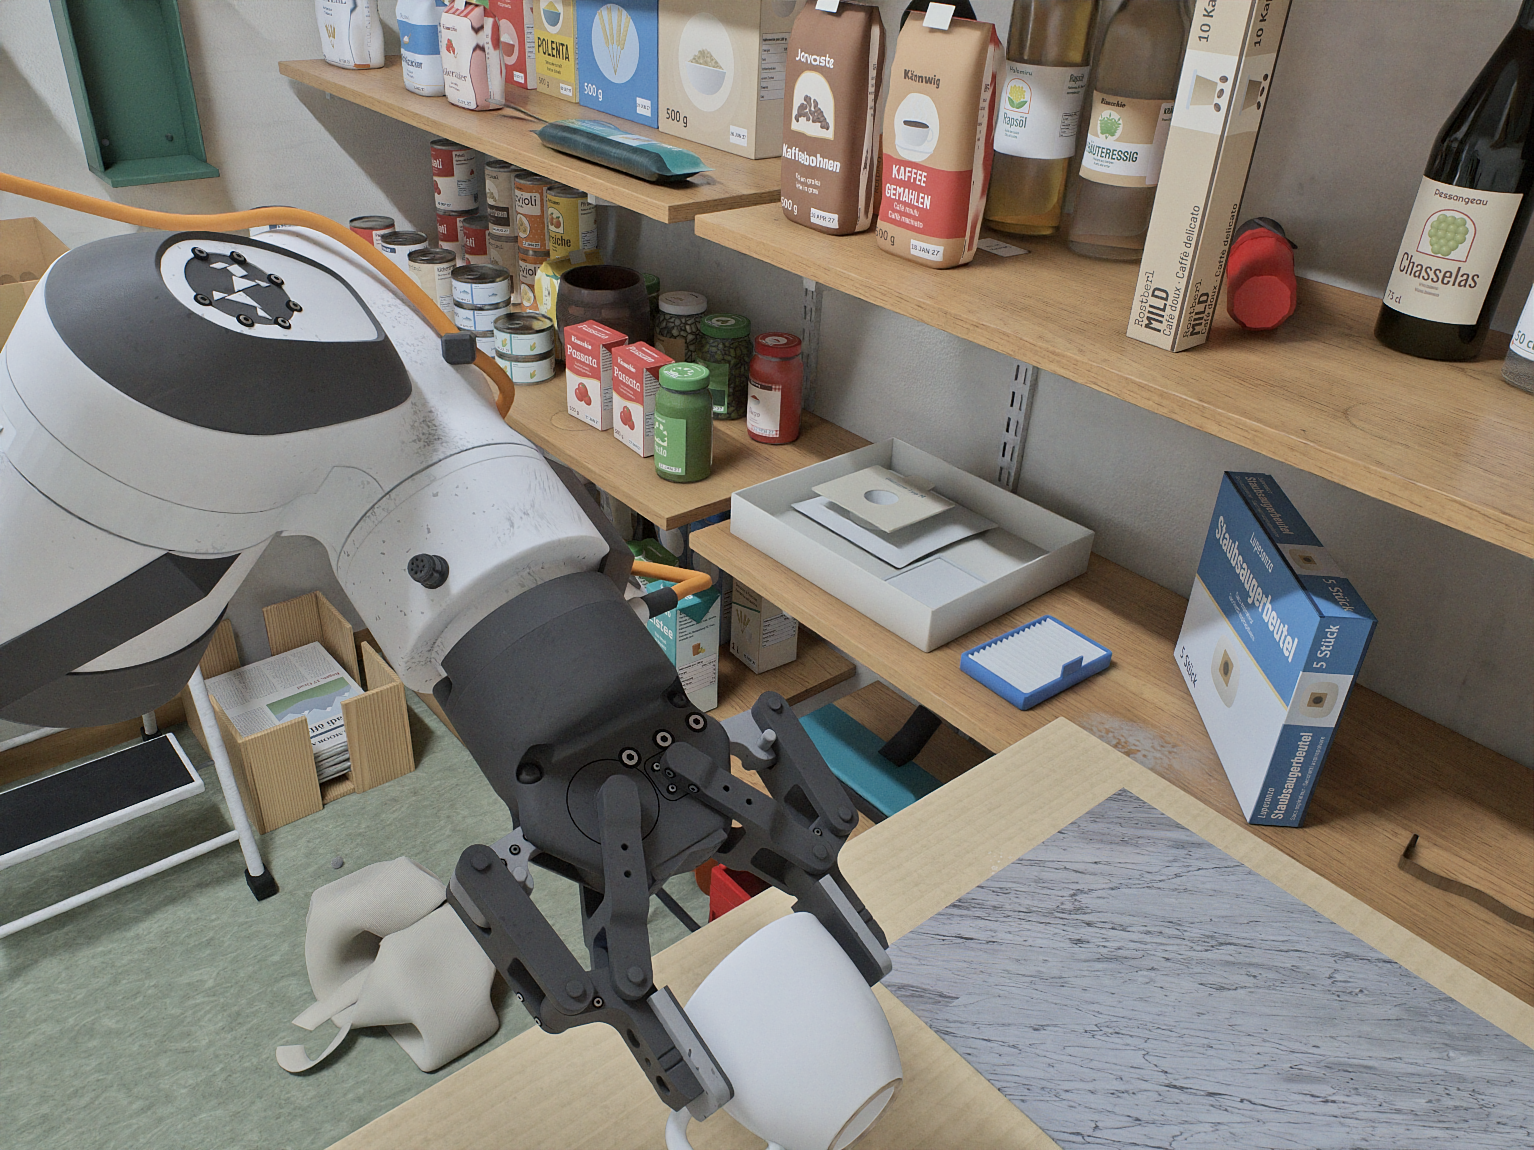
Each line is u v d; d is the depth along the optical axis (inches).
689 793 15.77
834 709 62.18
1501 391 32.58
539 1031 24.56
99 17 66.47
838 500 51.77
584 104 63.79
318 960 66.45
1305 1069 24.52
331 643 89.99
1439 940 33.60
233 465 13.82
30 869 74.65
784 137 43.72
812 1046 13.75
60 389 13.11
